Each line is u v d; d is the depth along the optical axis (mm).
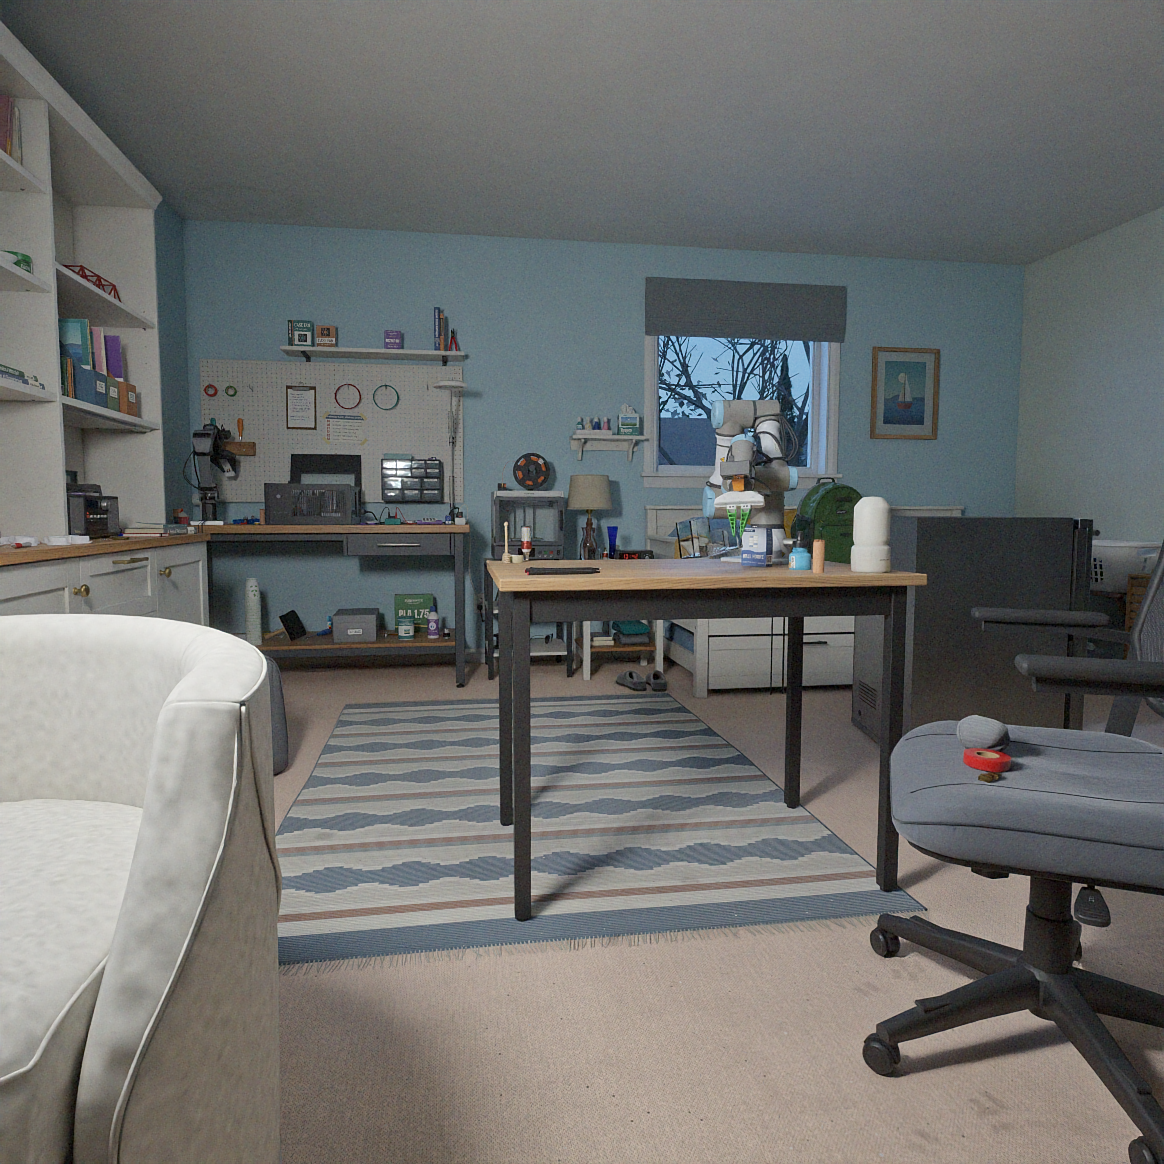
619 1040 1332
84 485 2788
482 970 1535
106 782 1134
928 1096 1206
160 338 3882
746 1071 1259
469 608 4617
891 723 1805
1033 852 1097
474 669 4443
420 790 2507
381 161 3521
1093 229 4358
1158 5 2428
